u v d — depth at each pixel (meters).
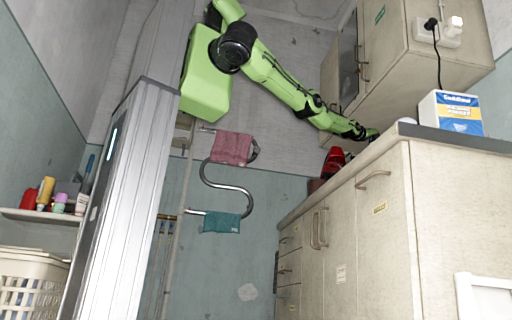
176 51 1.008
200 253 2.326
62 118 1.971
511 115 1.267
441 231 0.784
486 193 0.845
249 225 2.457
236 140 2.573
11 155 1.509
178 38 1.024
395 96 1.590
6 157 1.473
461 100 0.973
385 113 1.726
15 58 1.427
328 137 2.006
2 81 1.364
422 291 0.726
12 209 1.413
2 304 0.964
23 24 1.447
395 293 0.781
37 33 1.567
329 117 1.311
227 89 1.118
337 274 1.093
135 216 0.806
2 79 1.362
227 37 1.033
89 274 0.745
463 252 0.776
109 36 2.569
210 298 2.240
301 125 2.831
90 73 2.300
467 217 0.810
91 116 2.449
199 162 2.548
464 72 1.405
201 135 2.627
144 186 0.837
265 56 1.076
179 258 2.289
